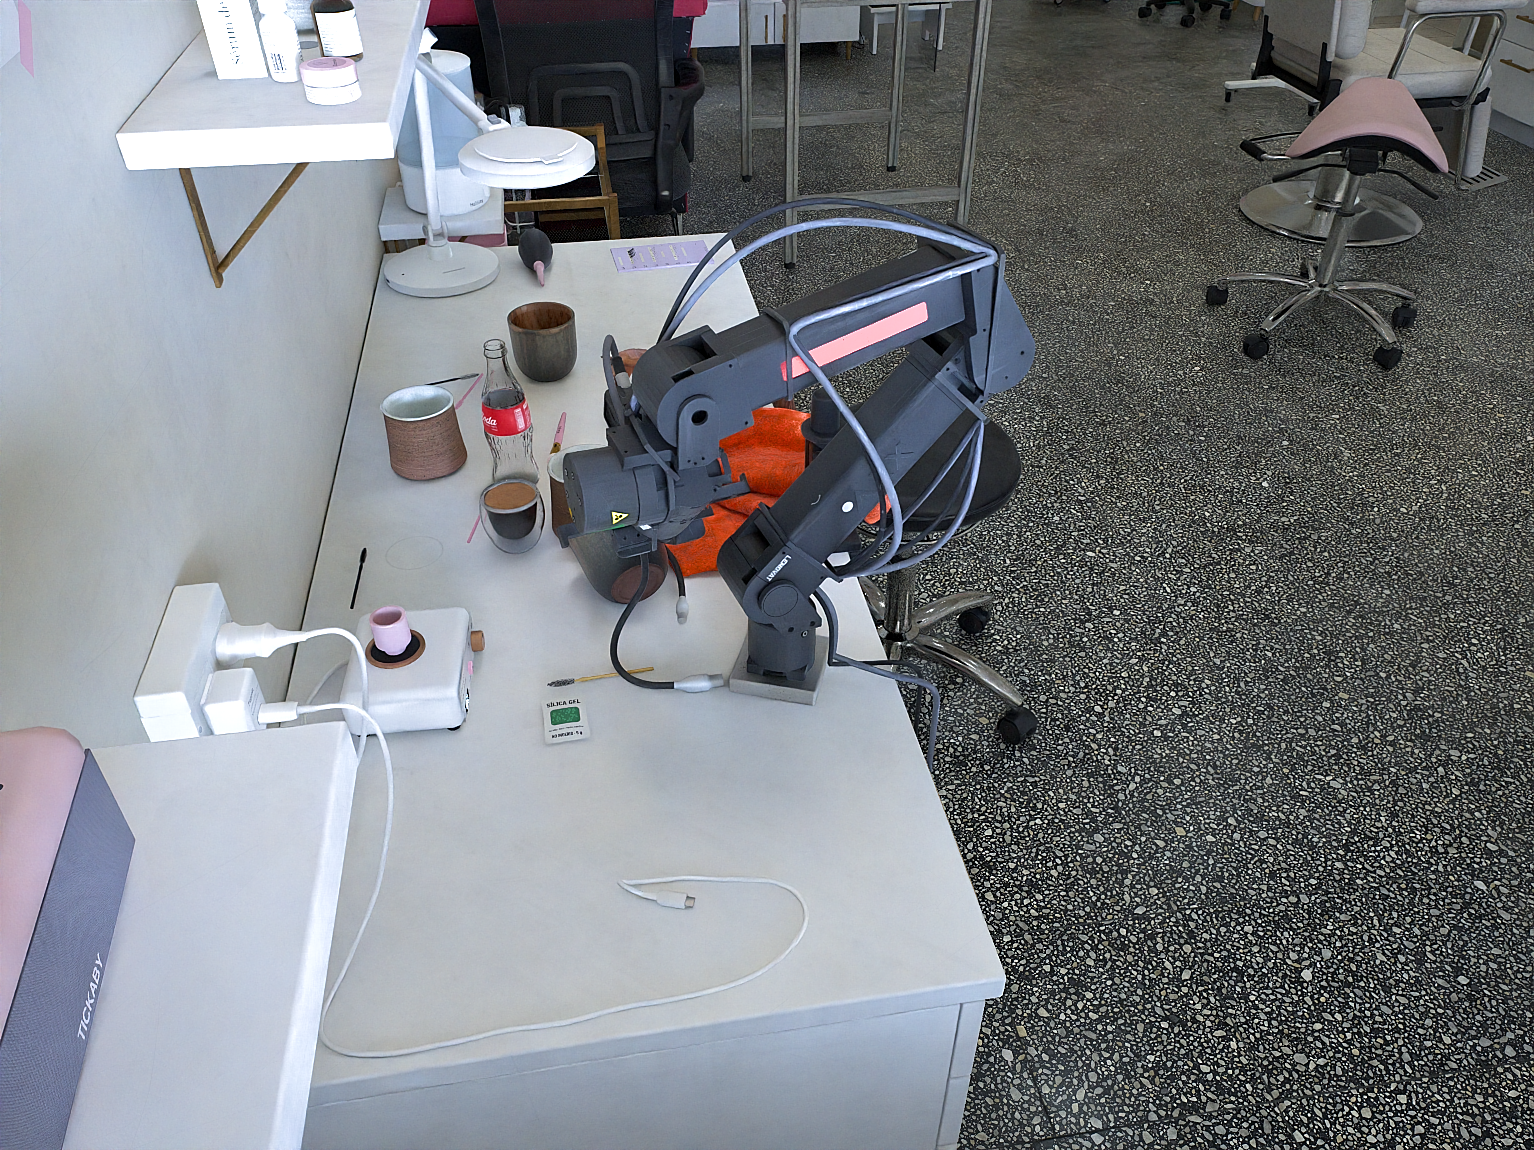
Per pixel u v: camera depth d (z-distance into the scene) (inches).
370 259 68.74
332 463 53.35
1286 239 151.70
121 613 28.92
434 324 65.18
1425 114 154.77
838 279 142.15
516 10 107.91
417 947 33.68
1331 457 110.41
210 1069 14.11
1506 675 86.82
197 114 33.03
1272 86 205.25
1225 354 126.76
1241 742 81.38
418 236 73.09
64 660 25.73
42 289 26.57
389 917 34.48
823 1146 37.02
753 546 38.96
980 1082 61.95
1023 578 95.86
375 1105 31.46
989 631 90.61
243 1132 13.51
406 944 33.76
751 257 147.34
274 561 42.49
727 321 65.56
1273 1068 62.65
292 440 46.77
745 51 158.44
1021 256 147.60
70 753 14.87
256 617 39.68
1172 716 83.36
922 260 35.12
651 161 107.85
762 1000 32.35
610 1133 34.38
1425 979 66.91
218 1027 14.53
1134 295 138.53
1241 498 105.03
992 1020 64.74
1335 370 123.87
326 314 55.39
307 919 15.77
